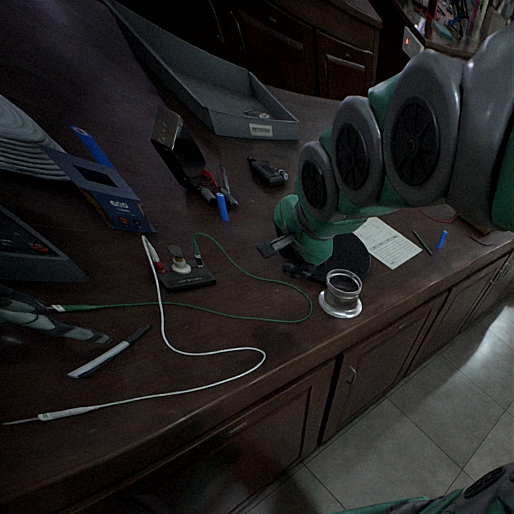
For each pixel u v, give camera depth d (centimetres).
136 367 58.3
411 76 20.6
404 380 193.4
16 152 73.1
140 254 72.9
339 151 27.4
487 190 19.9
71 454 49.2
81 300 62.8
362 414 169.8
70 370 55.4
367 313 86.8
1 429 49.8
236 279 78.0
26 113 84.4
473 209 21.8
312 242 42.3
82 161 73.1
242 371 64.6
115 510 61.9
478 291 171.3
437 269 111.5
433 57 19.5
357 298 83.4
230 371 63.8
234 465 86.7
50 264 61.8
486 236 140.0
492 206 20.0
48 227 69.8
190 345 64.1
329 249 44.6
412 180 23.0
